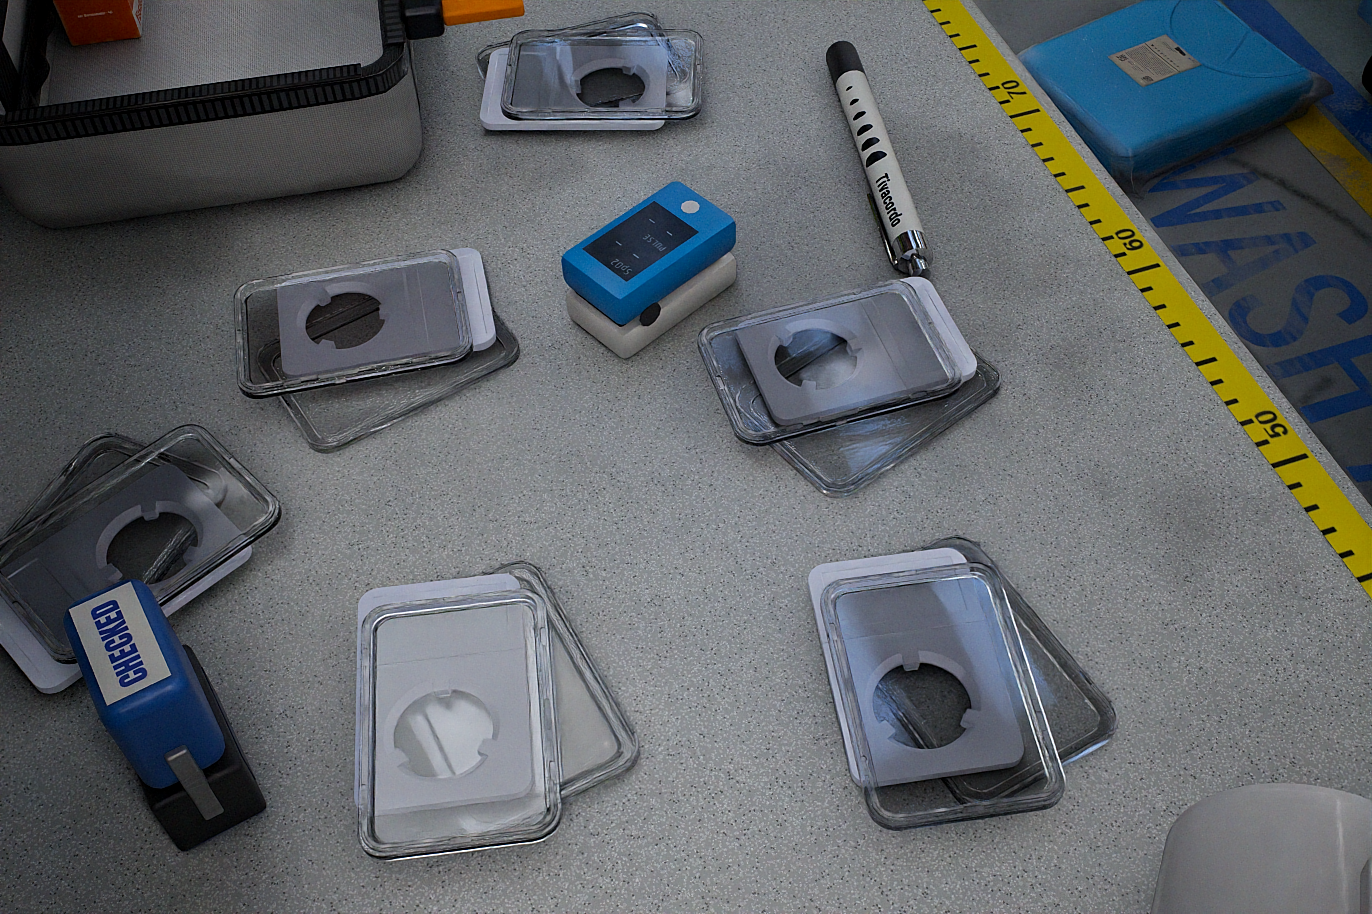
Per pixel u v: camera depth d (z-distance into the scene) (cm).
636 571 48.9
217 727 40.9
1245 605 47.7
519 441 52.5
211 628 47.9
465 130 63.1
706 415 53.0
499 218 59.7
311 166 58.0
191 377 54.7
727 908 41.8
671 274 53.4
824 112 63.4
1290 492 50.4
